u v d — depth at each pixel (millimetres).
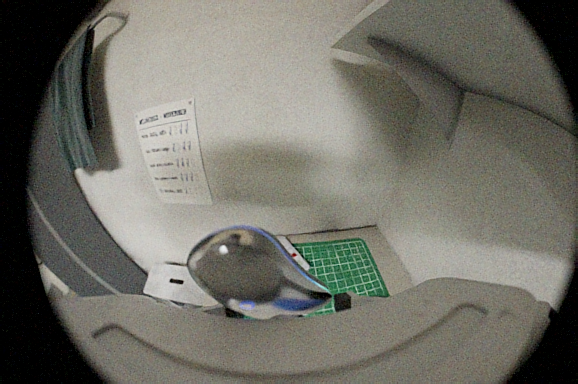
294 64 243
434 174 302
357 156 388
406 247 398
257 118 298
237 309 62
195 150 305
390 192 486
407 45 118
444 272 242
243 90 257
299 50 226
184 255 538
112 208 322
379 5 61
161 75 181
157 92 200
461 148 214
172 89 211
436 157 291
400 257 419
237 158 342
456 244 225
